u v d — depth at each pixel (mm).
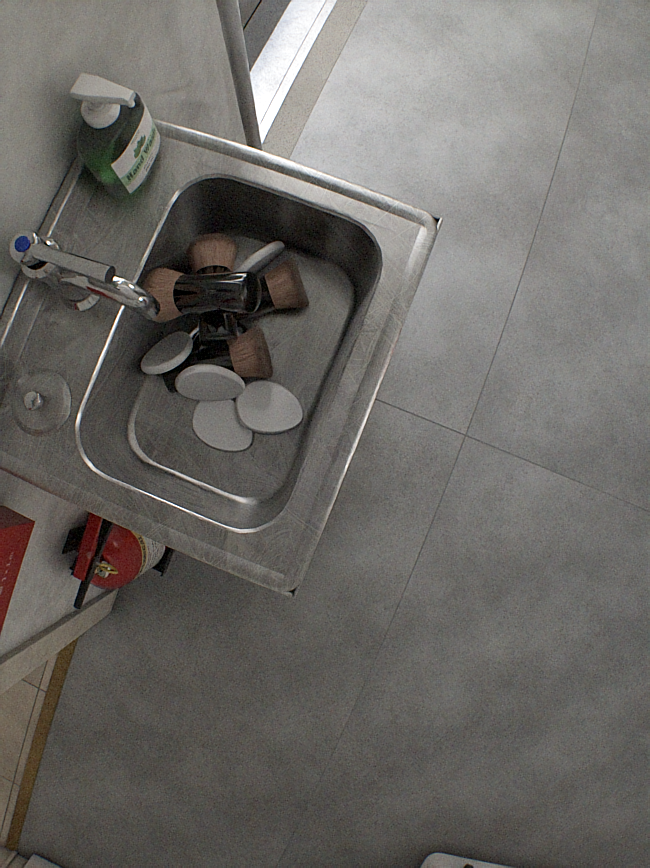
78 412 599
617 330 1487
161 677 1436
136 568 1006
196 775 1421
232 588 1450
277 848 1408
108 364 620
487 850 1407
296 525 593
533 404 1476
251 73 1523
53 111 492
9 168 470
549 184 1509
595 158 1515
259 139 853
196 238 661
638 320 1489
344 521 1460
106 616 1445
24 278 559
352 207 611
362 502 1462
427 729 1430
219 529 593
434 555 1455
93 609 1272
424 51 1531
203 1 655
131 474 644
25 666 936
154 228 610
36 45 417
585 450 1470
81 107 484
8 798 1411
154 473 693
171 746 1426
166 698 1433
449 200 1505
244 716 1431
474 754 1425
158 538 591
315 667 1439
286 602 1448
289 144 1512
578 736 1427
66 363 602
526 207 1505
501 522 1460
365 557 1455
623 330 1487
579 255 1498
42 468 596
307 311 729
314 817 1415
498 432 1472
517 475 1466
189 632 1443
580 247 1499
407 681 1437
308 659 1440
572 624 1445
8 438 597
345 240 659
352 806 1417
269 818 1414
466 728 1430
